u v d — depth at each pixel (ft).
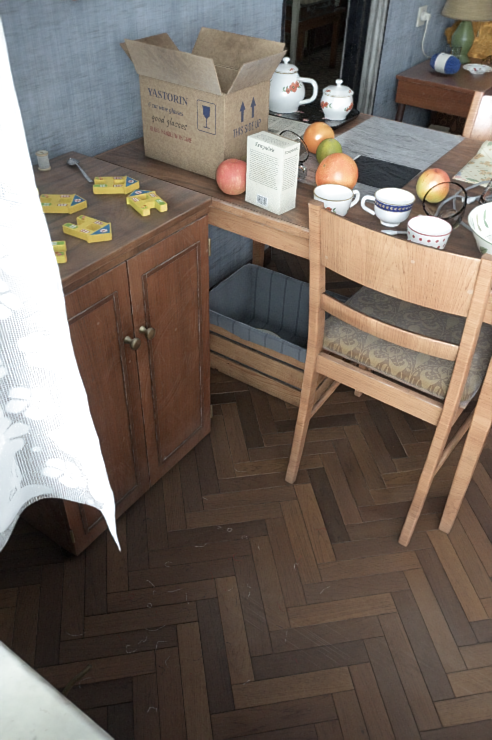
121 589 4.971
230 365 6.893
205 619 4.799
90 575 5.059
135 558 5.193
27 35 4.577
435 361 4.822
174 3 5.633
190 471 5.934
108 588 4.975
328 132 5.387
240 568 5.147
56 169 4.903
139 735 4.159
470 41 10.137
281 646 4.652
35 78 4.768
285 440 6.281
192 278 4.825
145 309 4.465
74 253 3.905
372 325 4.421
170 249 4.453
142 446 5.173
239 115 4.859
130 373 4.634
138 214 4.344
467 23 10.042
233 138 4.915
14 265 1.281
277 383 6.623
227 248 7.964
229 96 4.673
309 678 4.478
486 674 4.536
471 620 4.853
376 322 4.377
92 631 4.699
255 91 4.899
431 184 4.666
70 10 4.790
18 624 4.725
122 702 4.317
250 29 6.657
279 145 4.359
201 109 4.813
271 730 4.207
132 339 4.421
